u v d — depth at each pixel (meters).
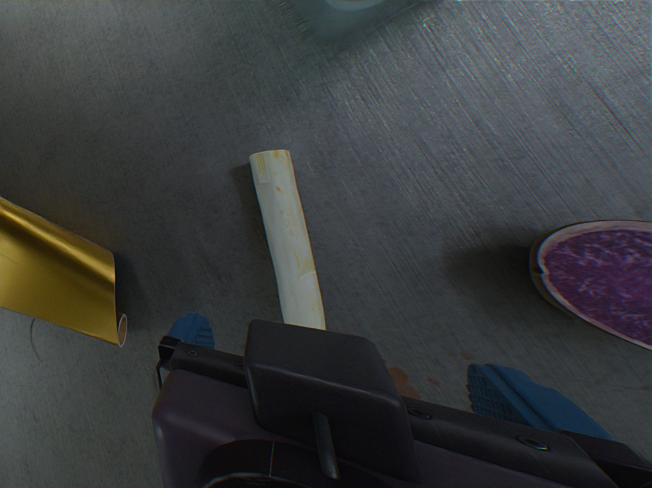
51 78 0.392
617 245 0.183
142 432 0.318
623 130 0.199
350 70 0.251
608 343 0.199
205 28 0.302
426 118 0.232
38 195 0.395
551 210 0.208
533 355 0.210
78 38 0.374
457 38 0.228
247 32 0.285
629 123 0.198
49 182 0.387
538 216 0.210
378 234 0.240
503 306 0.215
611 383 0.198
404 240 0.234
